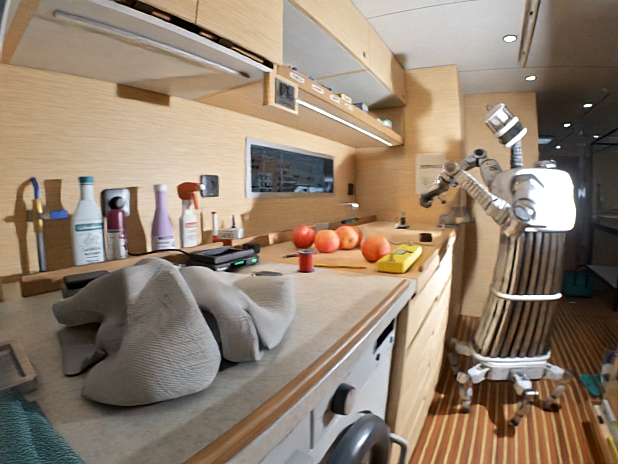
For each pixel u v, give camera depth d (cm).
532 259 127.1
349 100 148.7
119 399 22.8
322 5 102.6
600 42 118.5
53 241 68.2
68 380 26.8
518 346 129.5
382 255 87.1
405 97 206.5
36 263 64.3
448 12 126.1
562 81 183.5
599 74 156.4
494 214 103.4
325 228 158.8
